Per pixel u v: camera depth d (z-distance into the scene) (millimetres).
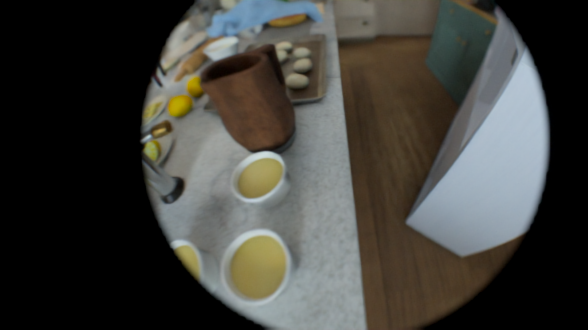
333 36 754
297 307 197
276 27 843
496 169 458
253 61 293
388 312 797
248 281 191
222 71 279
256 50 286
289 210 283
